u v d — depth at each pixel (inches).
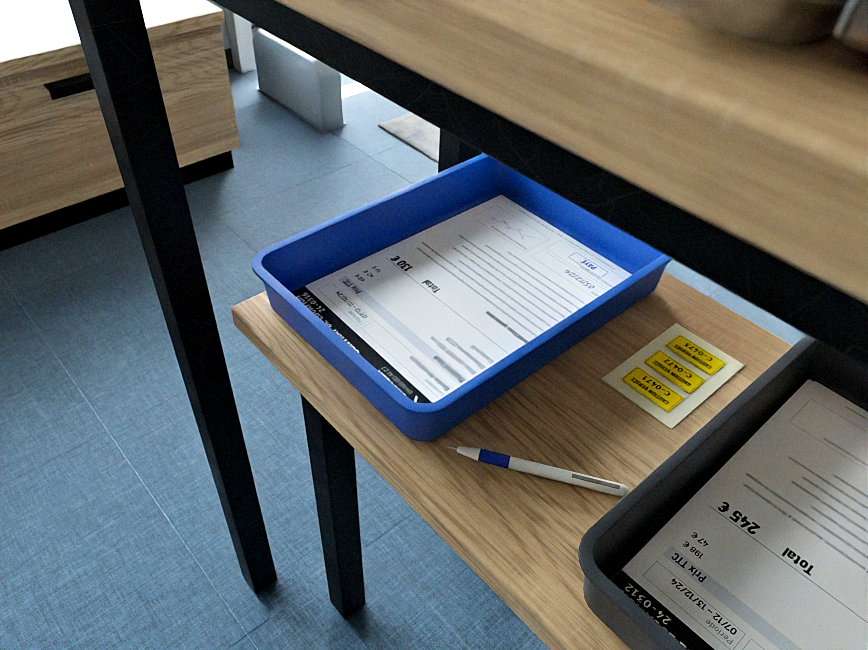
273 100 92.32
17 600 42.59
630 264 29.23
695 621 18.09
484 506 20.92
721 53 5.92
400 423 22.30
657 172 5.91
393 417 22.52
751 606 18.43
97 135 65.65
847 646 17.74
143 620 41.92
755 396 21.65
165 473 49.54
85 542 45.50
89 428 52.23
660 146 5.78
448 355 25.04
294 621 42.14
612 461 22.25
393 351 25.11
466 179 31.50
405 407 20.83
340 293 27.34
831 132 4.93
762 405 22.82
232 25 94.28
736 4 5.53
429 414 20.79
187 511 47.38
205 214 72.86
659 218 8.54
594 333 26.56
